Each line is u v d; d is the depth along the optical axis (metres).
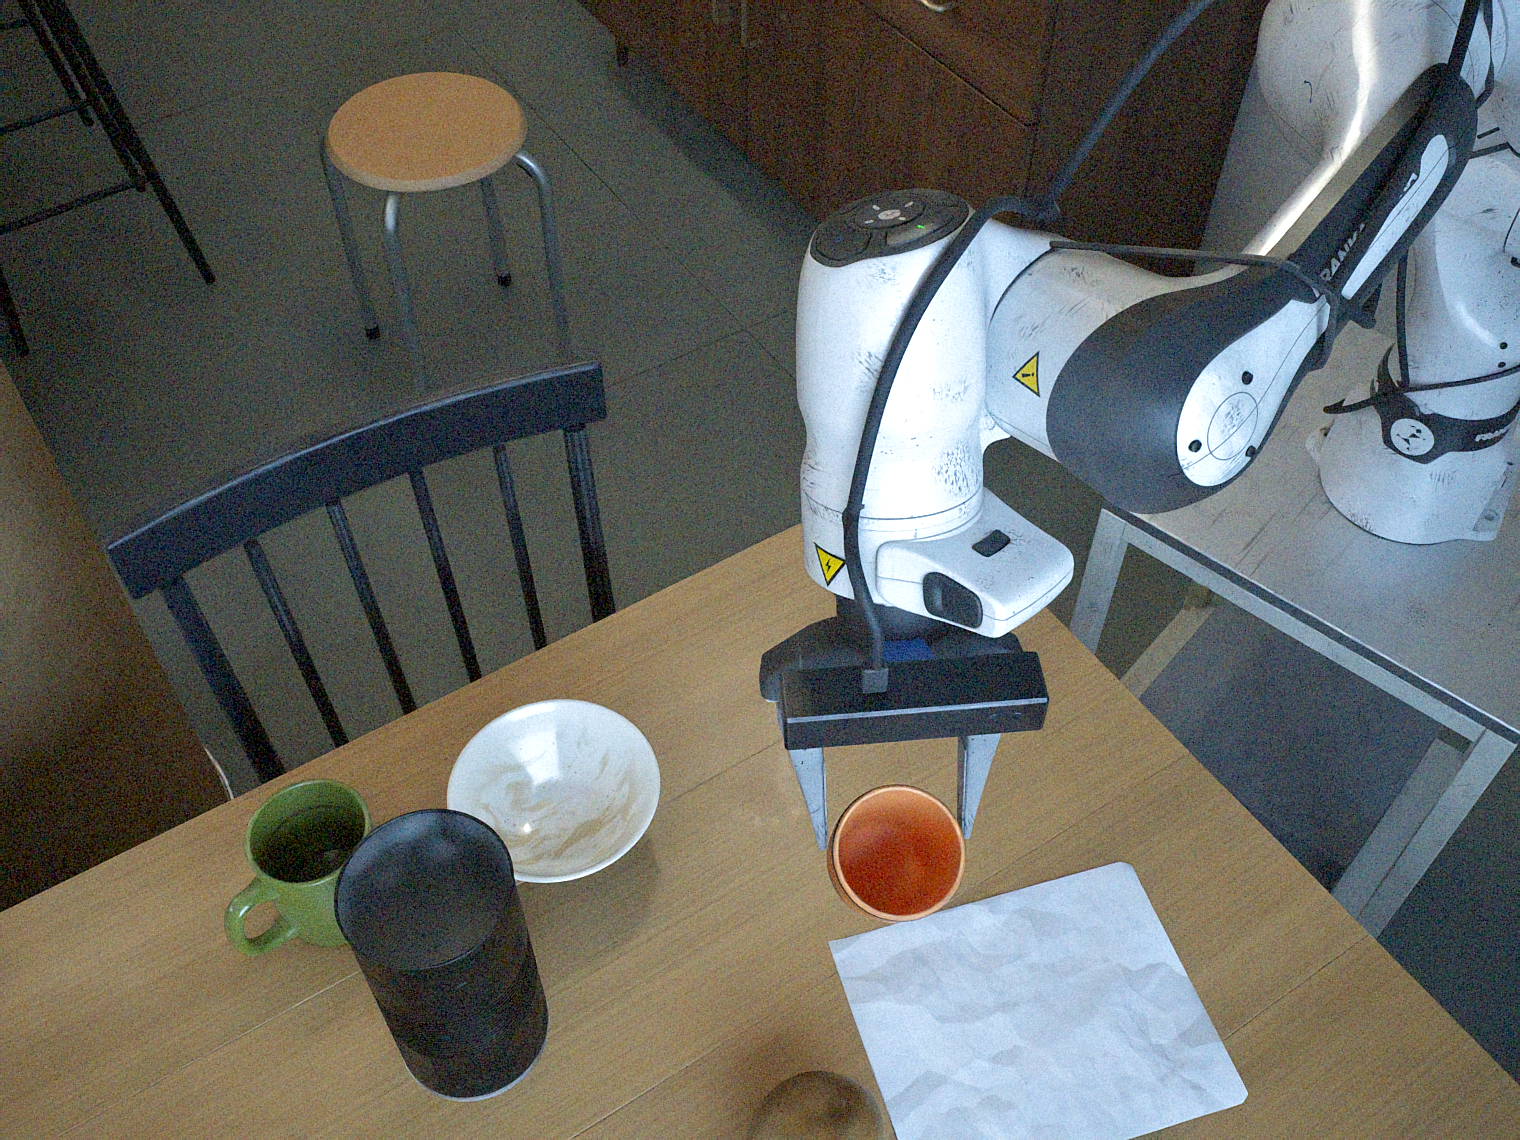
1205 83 2.099
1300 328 0.633
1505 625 1.262
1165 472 0.617
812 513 0.694
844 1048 0.975
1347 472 1.333
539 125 2.984
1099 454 0.622
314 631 2.143
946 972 1.008
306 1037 0.978
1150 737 1.135
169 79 3.089
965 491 0.678
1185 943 1.024
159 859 1.064
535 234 2.752
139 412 2.439
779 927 1.031
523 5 3.291
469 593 2.190
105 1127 0.940
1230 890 1.051
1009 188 2.032
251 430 2.412
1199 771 1.115
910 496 0.665
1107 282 0.643
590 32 3.216
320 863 1.054
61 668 1.423
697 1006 0.993
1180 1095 0.953
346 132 2.182
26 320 2.588
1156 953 1.018
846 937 1.026
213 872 1.057
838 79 2.287
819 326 0.641
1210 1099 0.952
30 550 1.353
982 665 0.691
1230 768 1.621
